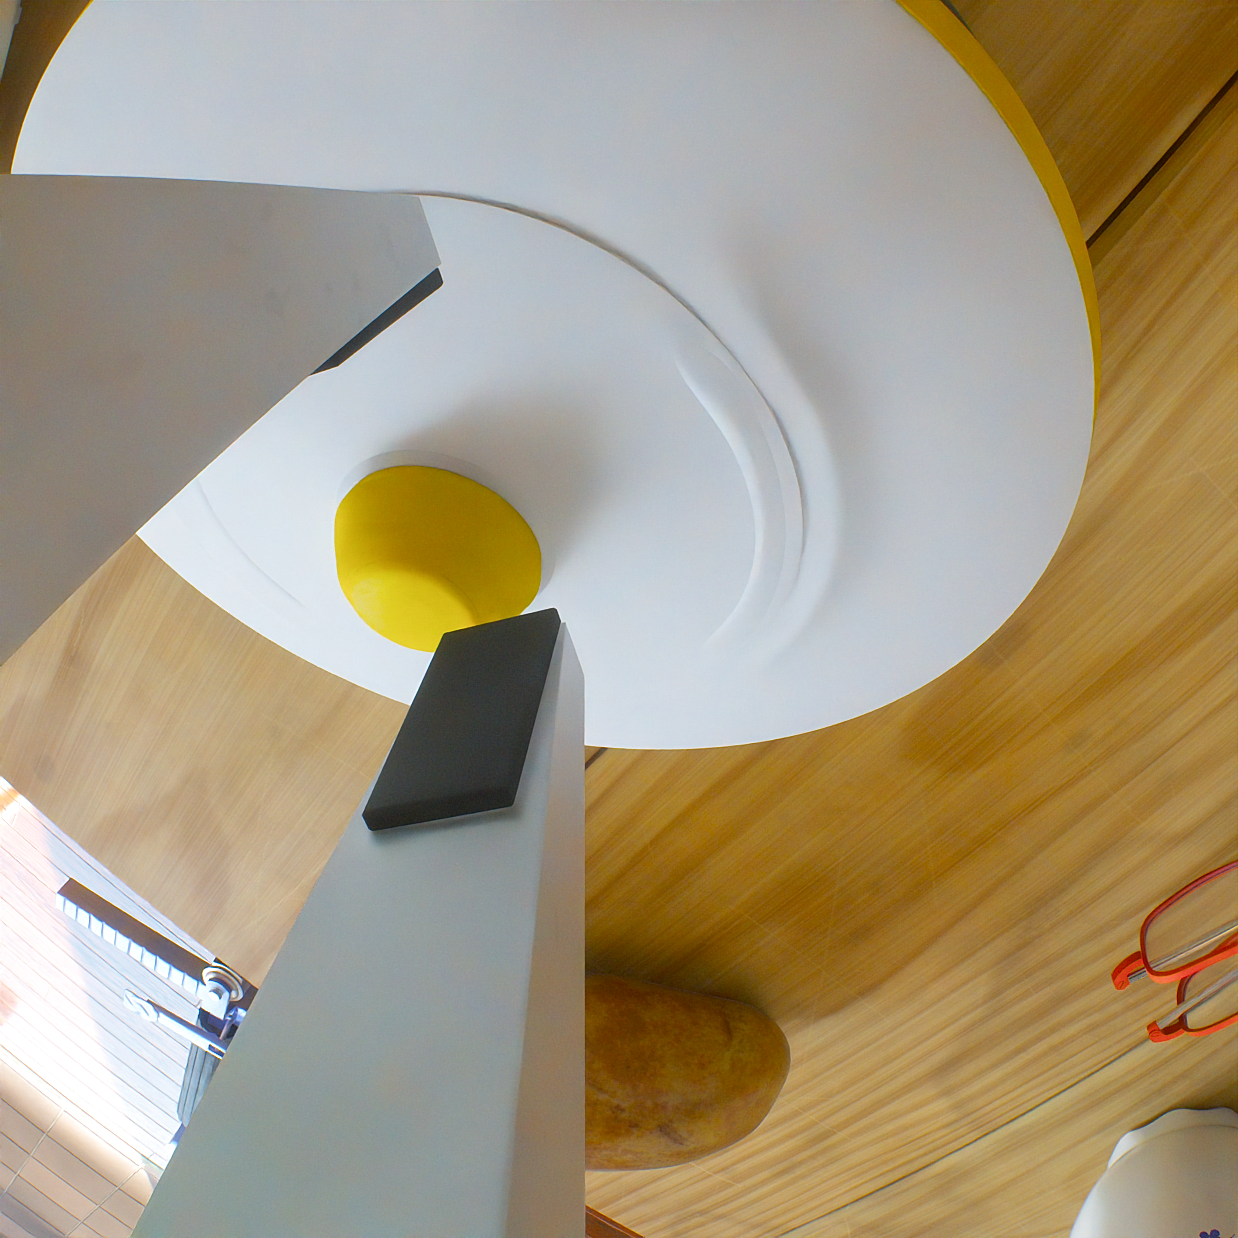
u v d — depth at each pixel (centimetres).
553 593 13.9
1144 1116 25.3
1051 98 16.4
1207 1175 21.3
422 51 10.1
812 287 11.0
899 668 15.9
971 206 10.5
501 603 12.7
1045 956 23.7
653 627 14.4
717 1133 22.9
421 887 7.8
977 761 22.0
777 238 10.7
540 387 11.8
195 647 26.0
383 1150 5.5
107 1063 175.8
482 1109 5.7
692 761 23.7
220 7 10.4
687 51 9.8
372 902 7.8
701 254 10.7
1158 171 16.6
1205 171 16.2
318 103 10.6
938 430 12.1
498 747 9.0
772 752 23.1
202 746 27.3
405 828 8.6
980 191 10.4
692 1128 22.6
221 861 29.1
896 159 10.2
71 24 19.9
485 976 6.7
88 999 167.1
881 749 22.5
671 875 25.2
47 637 27.3
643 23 9.7
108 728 28.1
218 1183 5.5
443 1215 5.0
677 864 25.0
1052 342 11.5
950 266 10.8
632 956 26.6
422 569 12.1
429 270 9.3
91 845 30.5
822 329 11.2
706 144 10.2
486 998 6.5
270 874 28.7
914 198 10.4
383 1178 5.3
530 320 11.3
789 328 11.2
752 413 11.8
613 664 15.4
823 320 11.2
